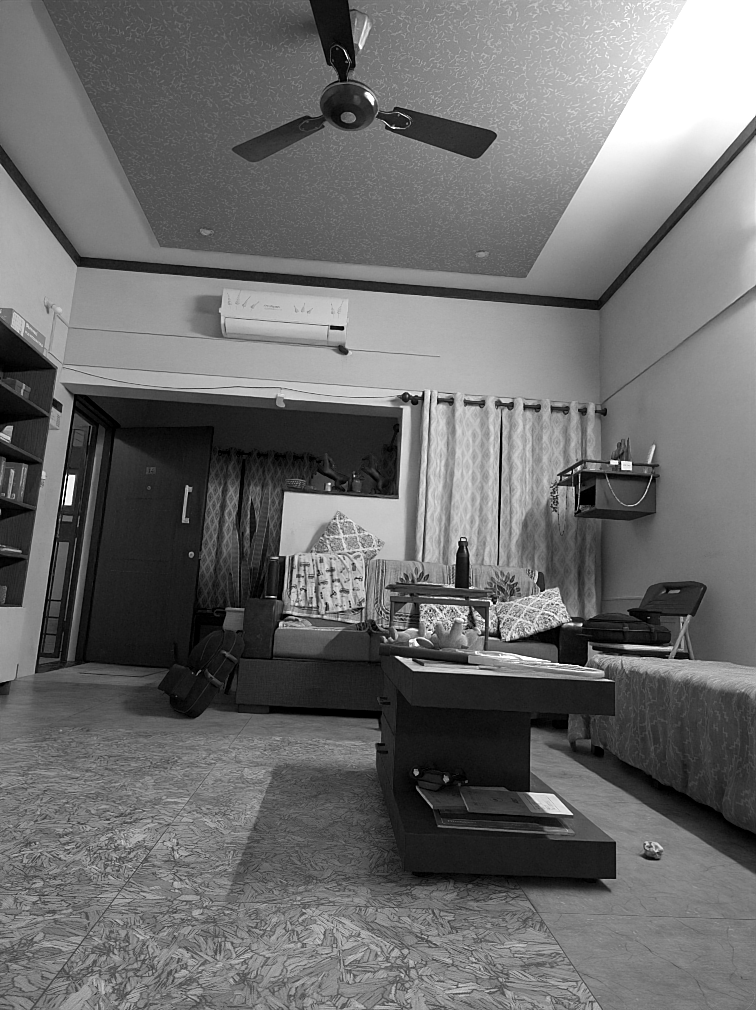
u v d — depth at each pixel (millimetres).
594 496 4148
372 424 6687
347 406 4695
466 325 4774
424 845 1373
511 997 970
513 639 3484
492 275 4586
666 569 3646
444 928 1172
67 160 3628
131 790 1898
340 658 3416
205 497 5393
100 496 5643
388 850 1539
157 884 1284
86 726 2780
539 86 2925
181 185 3770
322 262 4544
